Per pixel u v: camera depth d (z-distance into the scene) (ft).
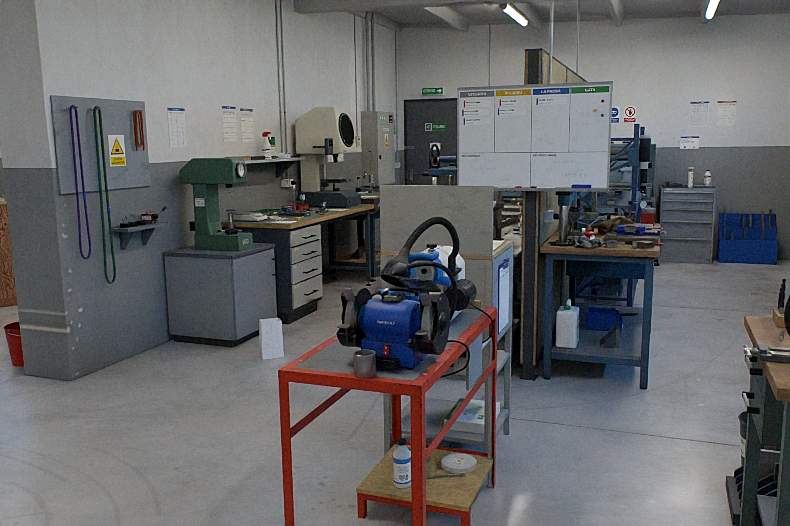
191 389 14.439
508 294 11.232
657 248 13.704
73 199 14.843
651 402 13.346
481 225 10.093
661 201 27.903
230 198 20.273
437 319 7.068
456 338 8.311
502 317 10.870
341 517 9.432
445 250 9.182
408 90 32.529
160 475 10.709
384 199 10.548
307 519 9.395
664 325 18.775
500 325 10.756
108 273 15.891
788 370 6.392
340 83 26.788
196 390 14.376
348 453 11.364
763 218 28.160
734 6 26.703
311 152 23.111
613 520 9.254
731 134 28.176
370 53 29.368
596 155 13.414
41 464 11.141
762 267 26.791
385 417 11.144
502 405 13.311
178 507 9.757
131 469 10.921
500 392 13.996
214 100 19.335
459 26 29.829
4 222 21.876
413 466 6.891
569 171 13.637
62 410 13.402
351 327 7.321
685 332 18.074
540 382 14.534
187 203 18.435
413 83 32.392
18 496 10.133
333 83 26.222
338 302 22.051
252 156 20.482
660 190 29.441
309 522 9.320
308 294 19.760
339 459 11.154
